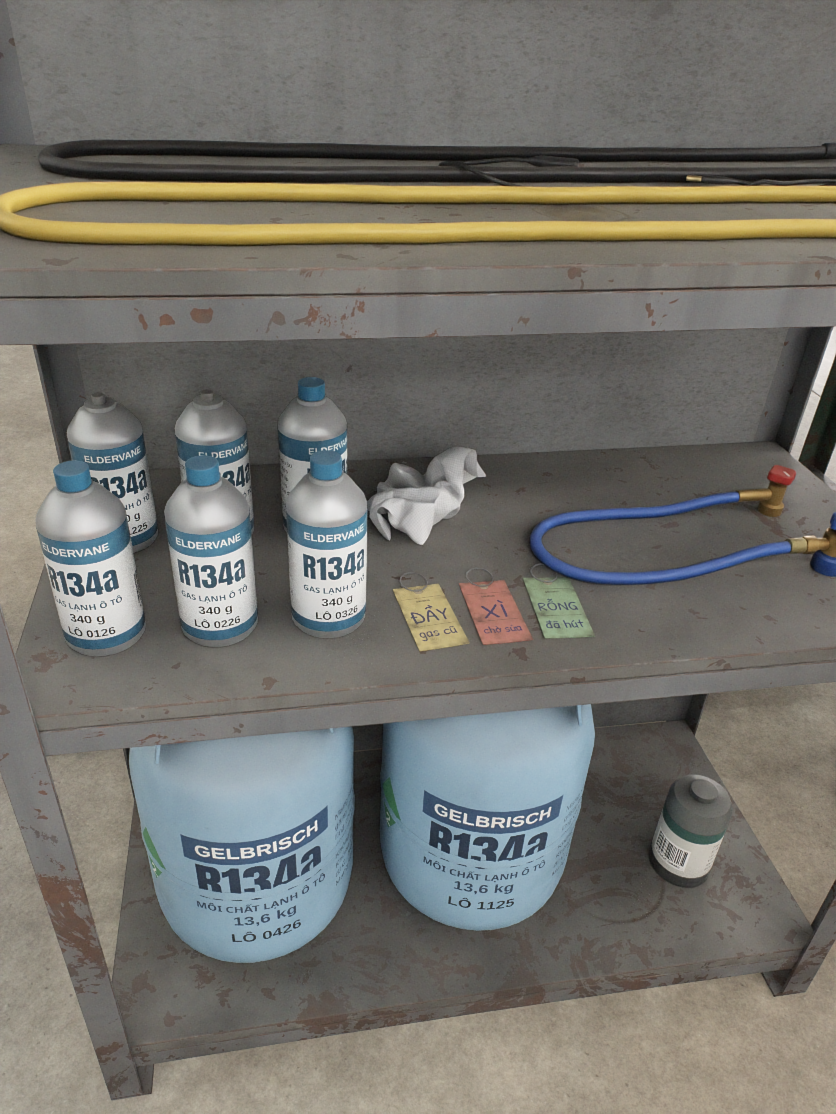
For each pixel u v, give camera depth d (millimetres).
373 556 828
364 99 782
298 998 970
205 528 638
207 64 747
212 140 781
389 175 680
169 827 848
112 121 760
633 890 1101
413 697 689
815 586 813
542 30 775
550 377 975
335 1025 966
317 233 513
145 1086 978
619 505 927
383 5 744
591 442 1035
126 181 649
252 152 750
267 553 825
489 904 976
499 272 498
